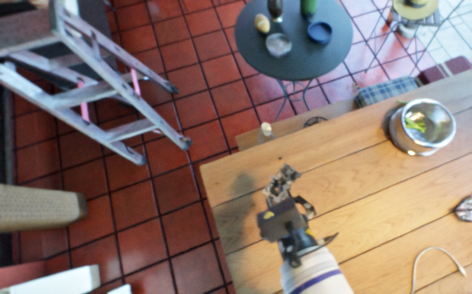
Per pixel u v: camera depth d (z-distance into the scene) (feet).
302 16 2.566
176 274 3.826
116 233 4.012
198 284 3.788
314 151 1.901
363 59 5.298
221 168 1.837
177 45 5.293
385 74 5.197
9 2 2.978
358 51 5.367
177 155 4.470
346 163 1.878
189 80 5.007
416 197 1.804
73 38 2.353
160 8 5.628
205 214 4.149
